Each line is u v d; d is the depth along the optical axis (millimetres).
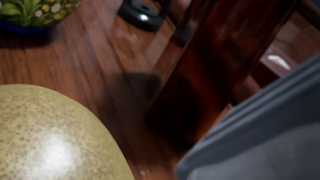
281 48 547
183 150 280
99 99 287
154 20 409
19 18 292
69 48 324
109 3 429
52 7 288
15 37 305
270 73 409
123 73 328
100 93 293
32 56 295
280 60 440
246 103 60
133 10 406
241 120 52
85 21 373
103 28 377
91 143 119
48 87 274
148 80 335
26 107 117
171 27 453
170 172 256
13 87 129
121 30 389
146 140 272
